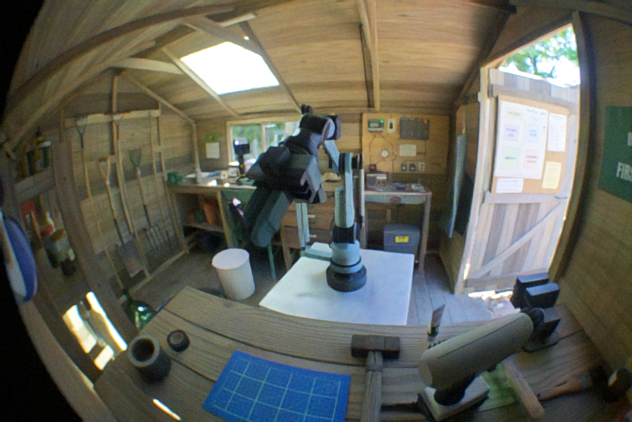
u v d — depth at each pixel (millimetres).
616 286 326
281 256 2290
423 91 1779
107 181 1019
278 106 2072
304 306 696
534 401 204
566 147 1356
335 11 1020
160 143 1718
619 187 292
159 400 163
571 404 167
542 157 1355
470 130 1655
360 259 829
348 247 778
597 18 320
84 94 685
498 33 999
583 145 500
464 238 1732
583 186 513
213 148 2317
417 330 484
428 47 1272
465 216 1684
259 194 285
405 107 2061
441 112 2035
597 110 444
